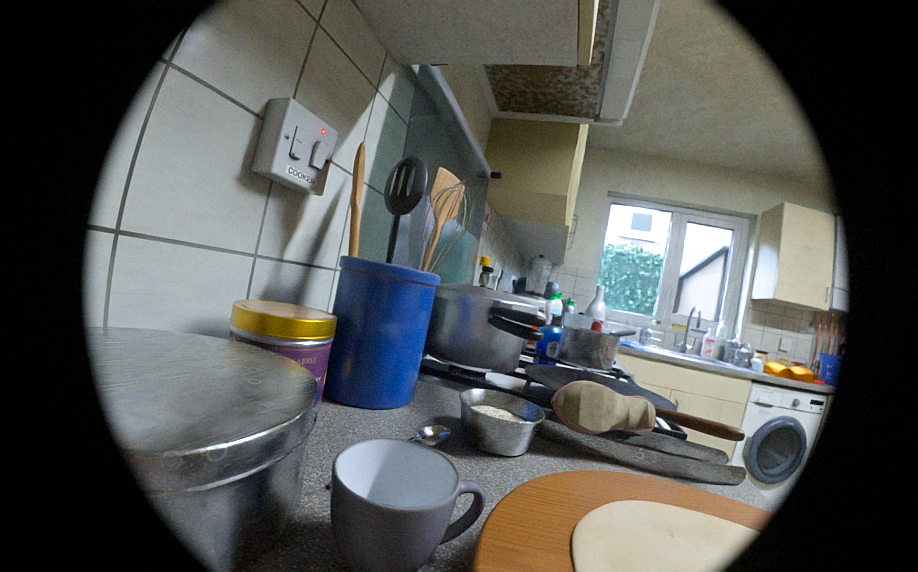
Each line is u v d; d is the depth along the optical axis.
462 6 0.392
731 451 1.822
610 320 2.622
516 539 0.145
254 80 0.314
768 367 1.920
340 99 0.443
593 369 0.789
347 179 0.497
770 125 1.754
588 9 0.357
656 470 0.325
